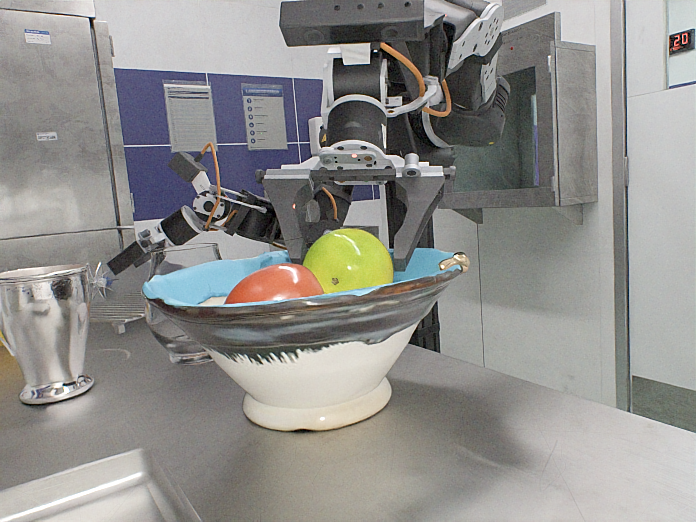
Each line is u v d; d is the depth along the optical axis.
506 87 0.822
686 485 0.259
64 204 1.539
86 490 0.283
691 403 1.745
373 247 0.411
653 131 1.730
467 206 2.137
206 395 0.432
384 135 0.476
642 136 1.762
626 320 1.887
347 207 1.042
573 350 2.092
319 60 2.769
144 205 2.341
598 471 0.277
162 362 0.533
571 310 2.075
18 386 0.493
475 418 0.351
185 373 0.493
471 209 2.330
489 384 0.408
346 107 0.471
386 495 0.271
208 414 0.393
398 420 0.357
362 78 0.490
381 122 0.476
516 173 2.518
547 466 0.286
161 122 2.358
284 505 0.269
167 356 0.553
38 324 0.427
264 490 0.284
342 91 0.496
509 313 2.343
